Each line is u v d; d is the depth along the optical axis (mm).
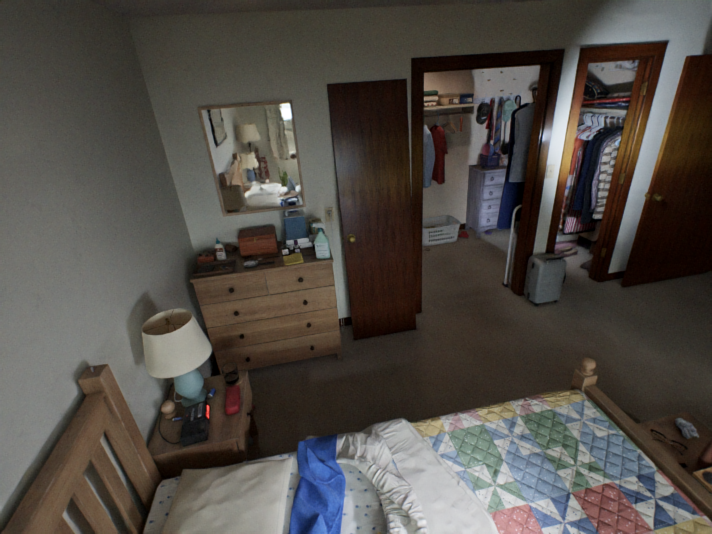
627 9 2749
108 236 1616
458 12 2532
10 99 1149
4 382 977
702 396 2465
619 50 2852
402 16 2475
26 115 1210
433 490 1397
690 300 3451
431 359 2949
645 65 2999
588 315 3341
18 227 1105
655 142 3281
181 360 1637
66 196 1359
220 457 1698
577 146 3926
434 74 4421
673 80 3064
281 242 2911
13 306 1043
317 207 2911
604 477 1411
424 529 1202
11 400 990
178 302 2358
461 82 4522
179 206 2664
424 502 1360
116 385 1341
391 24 2481
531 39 2702
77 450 1114
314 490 1434
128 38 2172
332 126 2618
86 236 1449
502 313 3450
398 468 1483
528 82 4687
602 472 1429
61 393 1183
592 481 1400
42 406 1096
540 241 3484
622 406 2433
